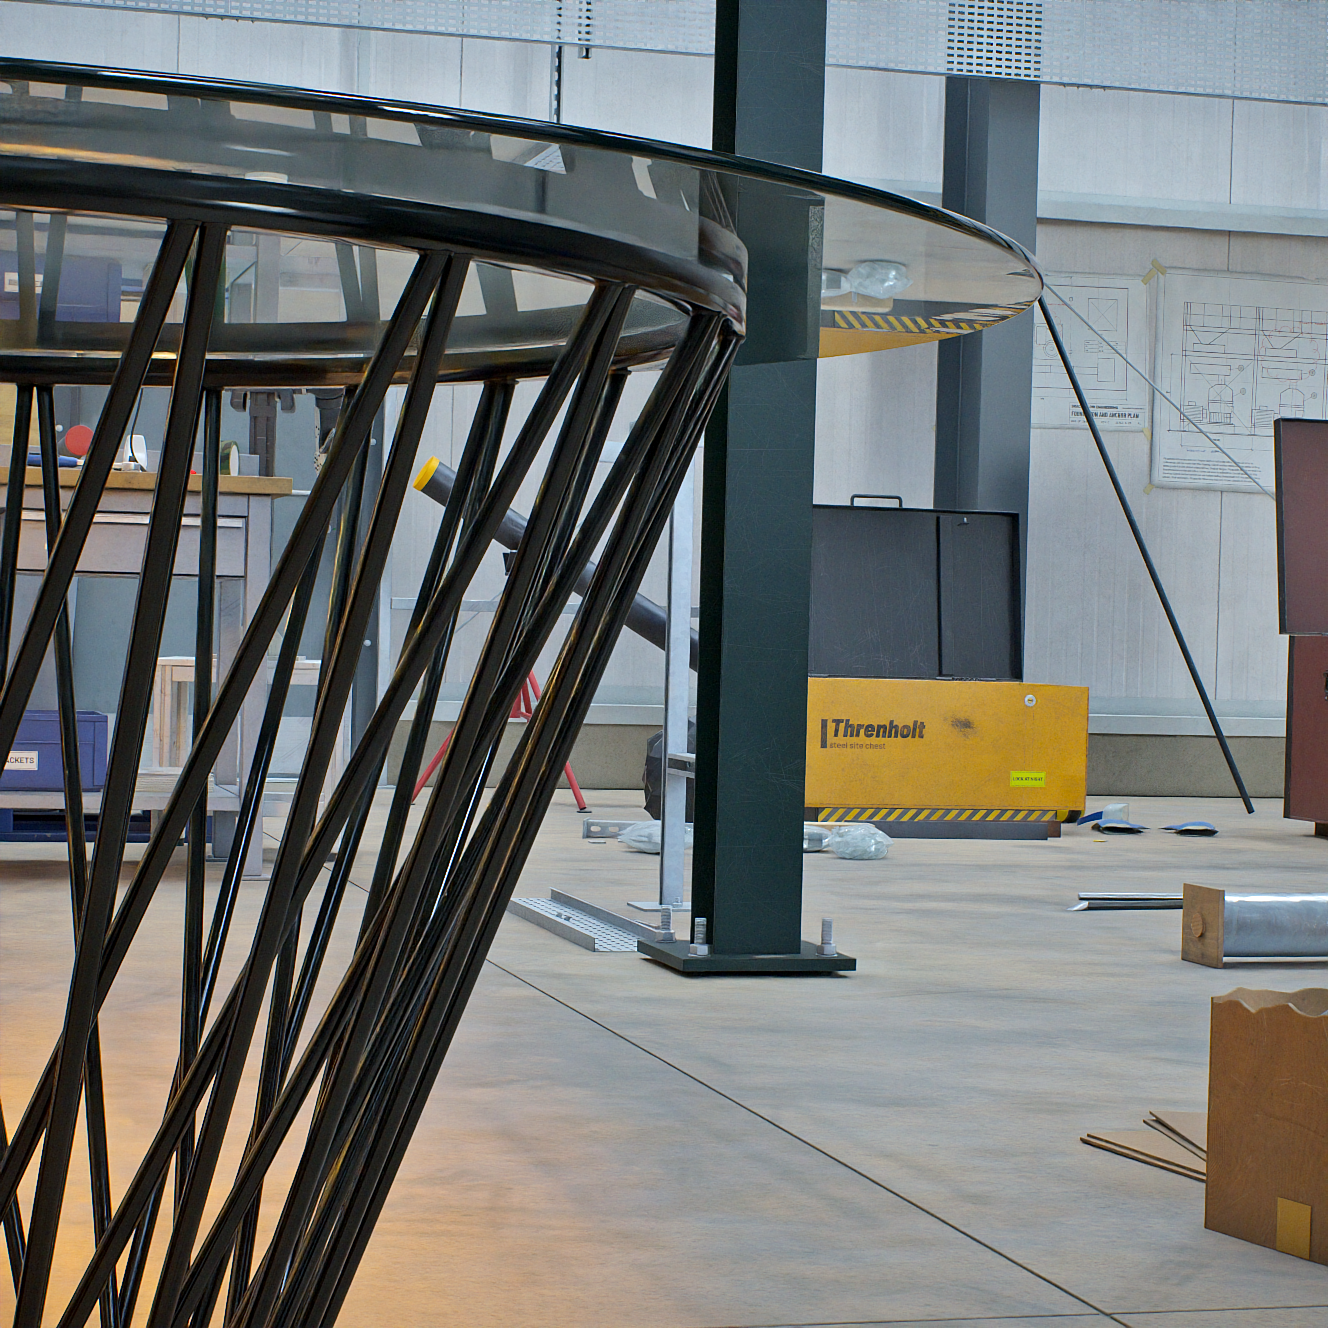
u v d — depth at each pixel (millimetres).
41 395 2121
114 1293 1864
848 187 1264
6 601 2067
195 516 6421
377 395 1320
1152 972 5126
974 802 8637
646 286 1428
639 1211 2890
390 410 10207
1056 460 11160
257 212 1245
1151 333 11252
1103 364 11199
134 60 10244
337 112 1088
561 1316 2439
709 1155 3210
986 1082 3796
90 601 10283
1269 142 11364
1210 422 11320
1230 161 11328
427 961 1588
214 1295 1841
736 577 4932
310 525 1331
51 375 2117
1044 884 6929
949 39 10786
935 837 8415
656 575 10763
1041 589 11154
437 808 1467
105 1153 1900
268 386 2088
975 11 10334
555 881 6643
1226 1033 2859
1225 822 9581
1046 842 8387
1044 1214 2931
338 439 1325
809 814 8578
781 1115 3491
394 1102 1577
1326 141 11426
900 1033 4245
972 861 7588
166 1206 2850
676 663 6043
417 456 10527
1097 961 5280
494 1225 2803
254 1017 1415
